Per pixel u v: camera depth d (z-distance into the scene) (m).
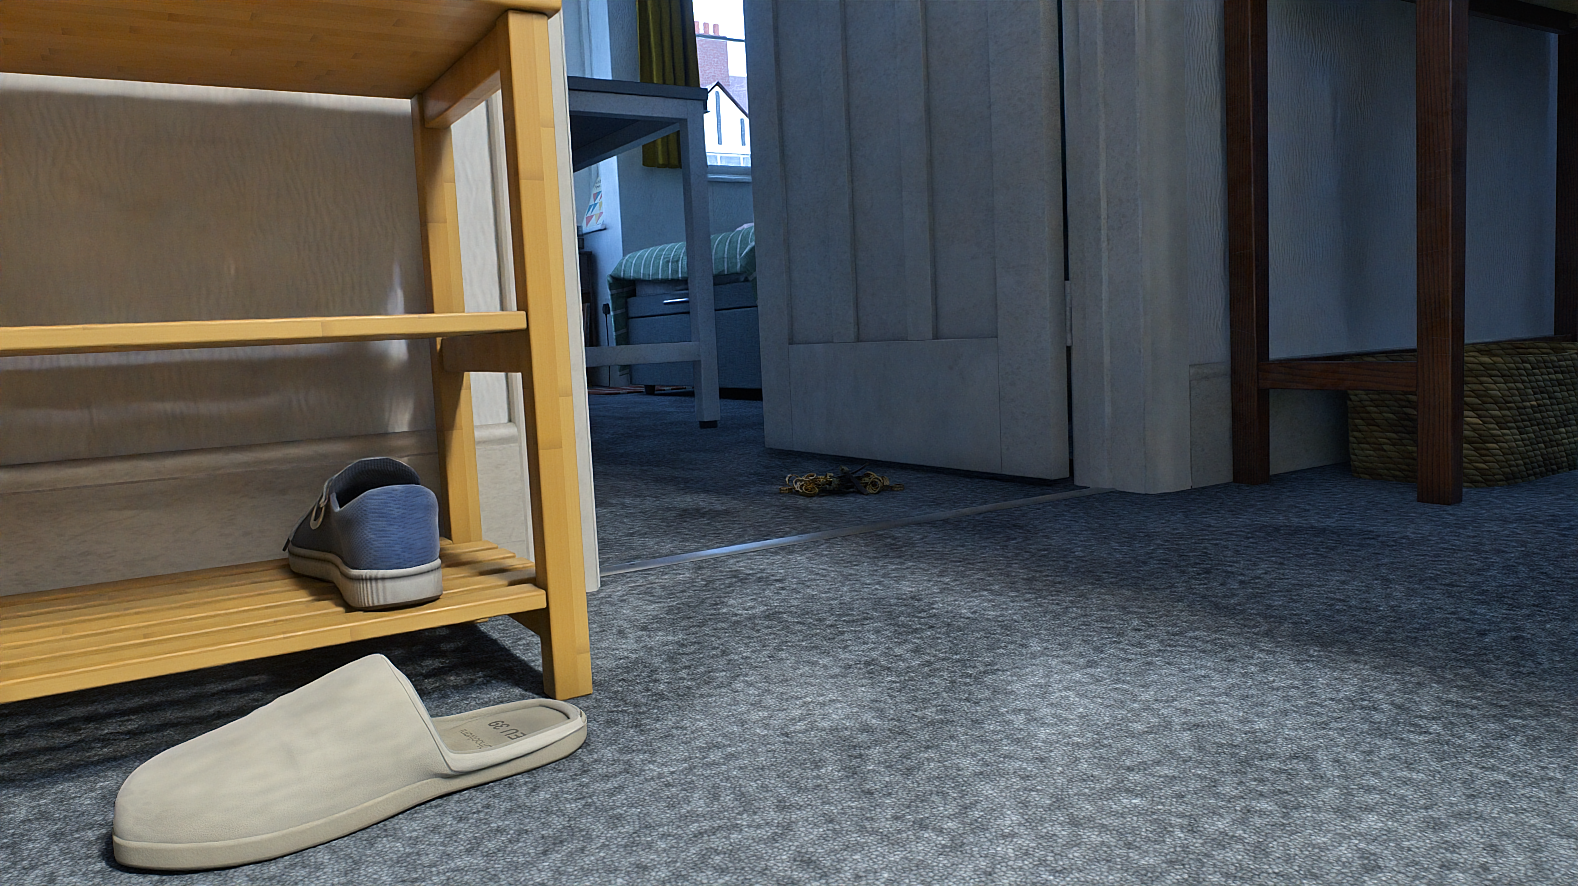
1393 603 0.849
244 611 0.697
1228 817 0.502
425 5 0.656
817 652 0.794
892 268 1.783
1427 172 1.229
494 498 0.964
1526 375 1.359
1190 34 1.432
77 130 0.802
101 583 0.795
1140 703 0.657
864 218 1.832
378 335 0.643
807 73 1.929
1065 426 1.526
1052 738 0.608
